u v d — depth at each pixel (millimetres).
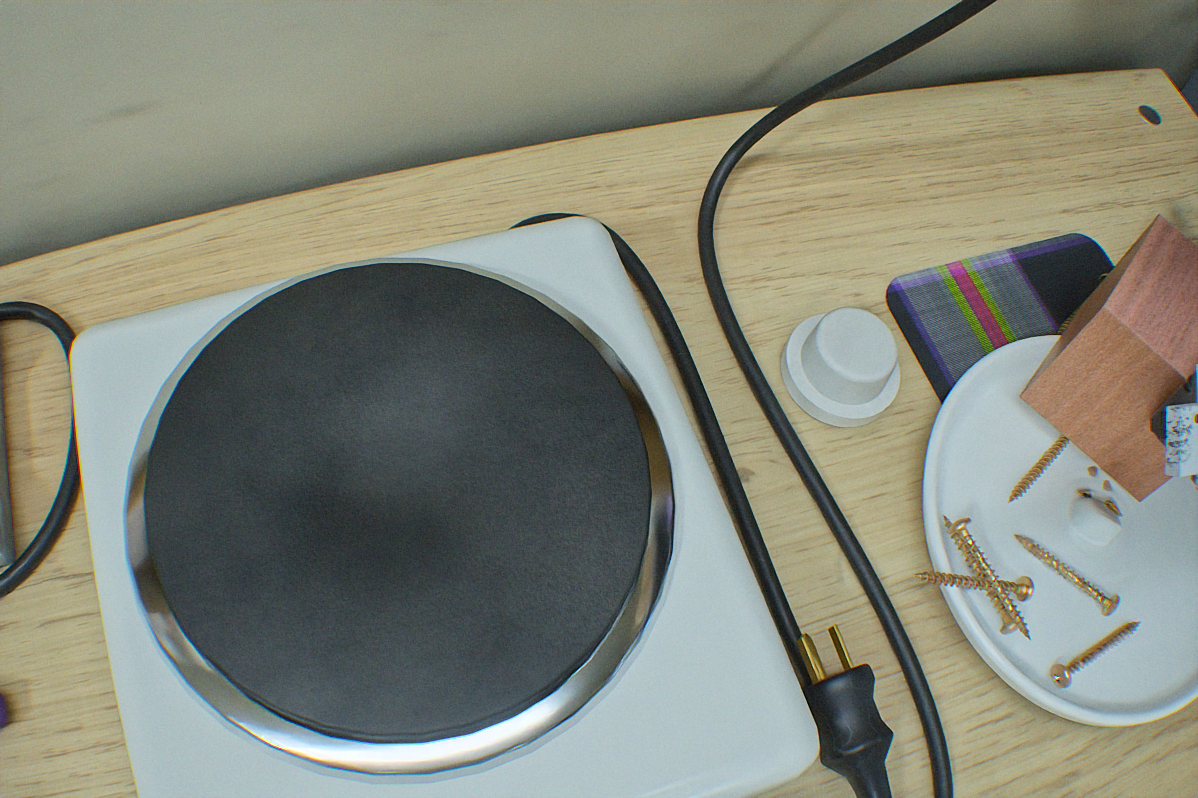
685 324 422
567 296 346
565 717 272
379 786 261
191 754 257
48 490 348
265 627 262
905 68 526
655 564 297
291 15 363
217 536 272
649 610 290
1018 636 365
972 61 539
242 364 299
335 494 285
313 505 281
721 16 447
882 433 410
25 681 312
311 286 316
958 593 361
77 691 315
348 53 391
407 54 404
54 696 312
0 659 314
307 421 293
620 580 283
